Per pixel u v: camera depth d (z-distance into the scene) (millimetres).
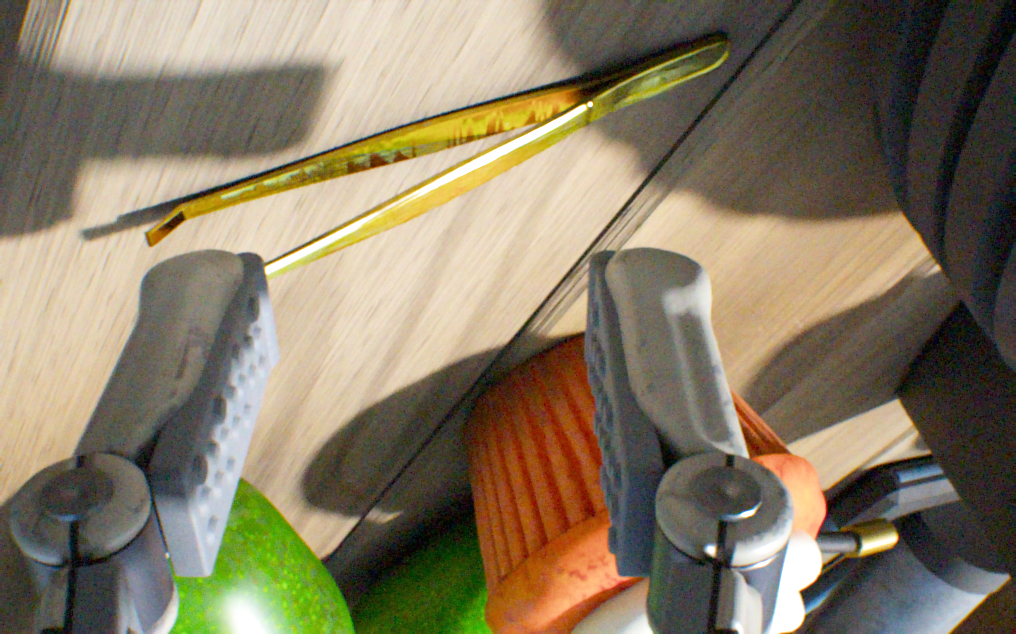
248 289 130
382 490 275
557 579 221
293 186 164
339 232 157
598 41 167
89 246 161
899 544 473
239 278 130
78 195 152
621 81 171
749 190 222
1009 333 158
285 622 212
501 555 236
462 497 300
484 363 240
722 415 112
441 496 293
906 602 472
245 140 155
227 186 162
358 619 302
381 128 164
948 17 131
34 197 149
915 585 467
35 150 142
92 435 111
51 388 186
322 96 154
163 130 148
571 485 227
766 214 233
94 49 133
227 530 206
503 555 236
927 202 159
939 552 456
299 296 192
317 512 271
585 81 173
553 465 232
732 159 209
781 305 276
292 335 201
